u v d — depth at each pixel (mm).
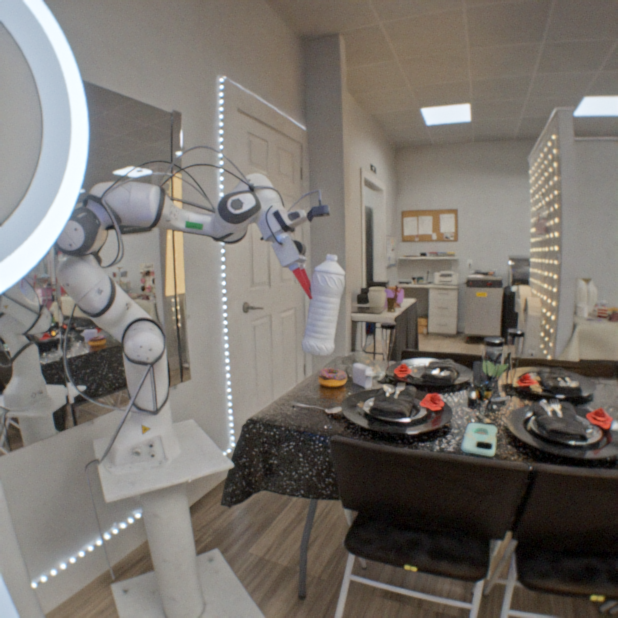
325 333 928
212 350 1853
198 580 1051
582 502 626
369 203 6001
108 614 1011
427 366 1426
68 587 1056
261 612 1078
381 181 4880
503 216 5091
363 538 918
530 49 2474
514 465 672
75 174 537
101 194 811
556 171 2245
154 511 946
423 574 1215
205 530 1507
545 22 2083
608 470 598
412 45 2635
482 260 5306
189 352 1700
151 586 1152
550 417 862
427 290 5739
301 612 1078
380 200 4969
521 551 793
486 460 703
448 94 3539
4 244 451
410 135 5004
